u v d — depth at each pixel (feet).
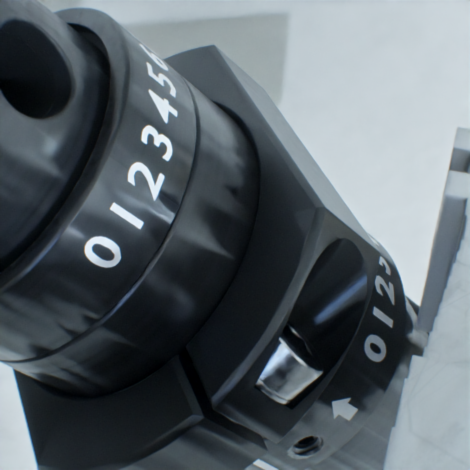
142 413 0.279
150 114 0.263
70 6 0.456
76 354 0.276
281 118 0.338
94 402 0.294
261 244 0.280
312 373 0.271
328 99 0.511
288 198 0.282
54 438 0.298
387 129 0.529
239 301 0.275
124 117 0.255
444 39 0.500
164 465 0.278
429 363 0.214
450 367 0.213
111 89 0.262
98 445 0.285
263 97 0.341
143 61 0.271
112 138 0.252
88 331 0.270
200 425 0.268
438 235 0.339
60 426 0.299
